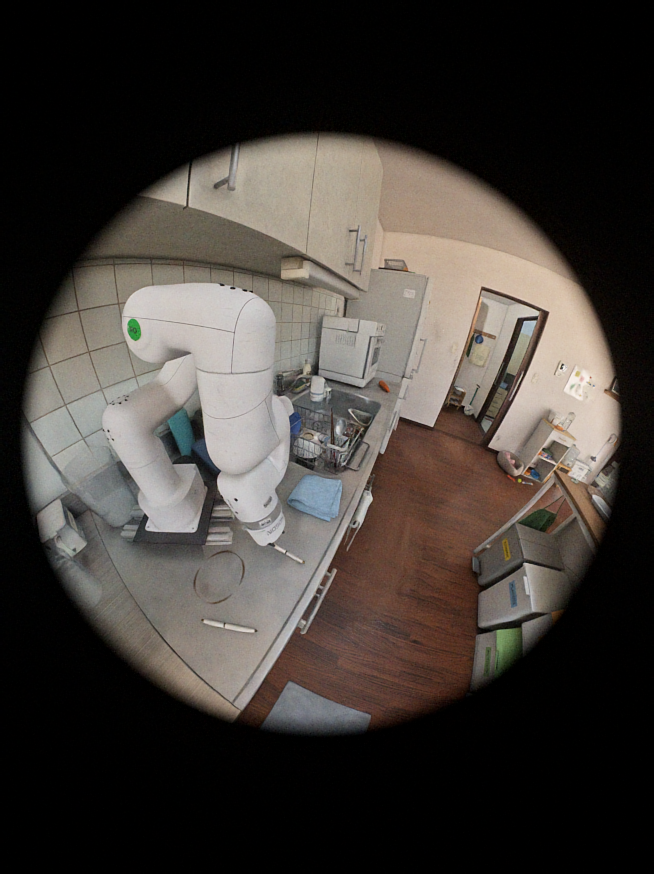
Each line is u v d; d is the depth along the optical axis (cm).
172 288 11.5
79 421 29.0
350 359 118.4
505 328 243.6
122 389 37.8
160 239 22.2
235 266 52.0
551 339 131.6
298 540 39.4
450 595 87.8
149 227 16.9
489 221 83.6
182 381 28.9
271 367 17.6
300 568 34.3
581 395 129.5
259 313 13.3
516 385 178.4
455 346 197.5
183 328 12.5
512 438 206.6
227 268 51.0
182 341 13.6
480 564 98.7
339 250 49.9
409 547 117.9
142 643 16.1
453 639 65.5
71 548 21.6
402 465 192.5
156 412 26.0
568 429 155.4
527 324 248.2
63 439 25.8
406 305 123.5
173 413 30.9
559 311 112.3
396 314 130.3
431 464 197.5
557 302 109.3
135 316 11.2
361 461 62.8
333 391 122.4
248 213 21.3
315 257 41.7
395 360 148.4
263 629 24.0
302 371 120.7
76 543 22.9
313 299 103.8
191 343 13.4
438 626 73.3
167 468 29.9
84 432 30.7
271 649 21.3
